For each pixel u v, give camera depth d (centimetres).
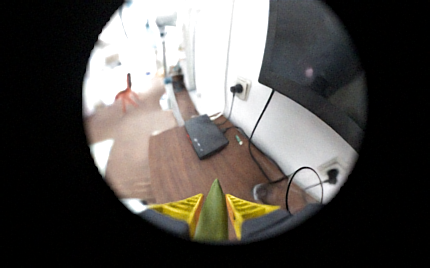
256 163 20.5
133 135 52.8
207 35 37.4
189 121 30.4
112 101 81.2
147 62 289.2
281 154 19.2
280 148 19.5
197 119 32.0
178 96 151.2
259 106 24.2
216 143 23.7
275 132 20.7
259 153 23.9
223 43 28.8
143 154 42.0
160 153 18.4
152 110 102.4
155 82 232.3
